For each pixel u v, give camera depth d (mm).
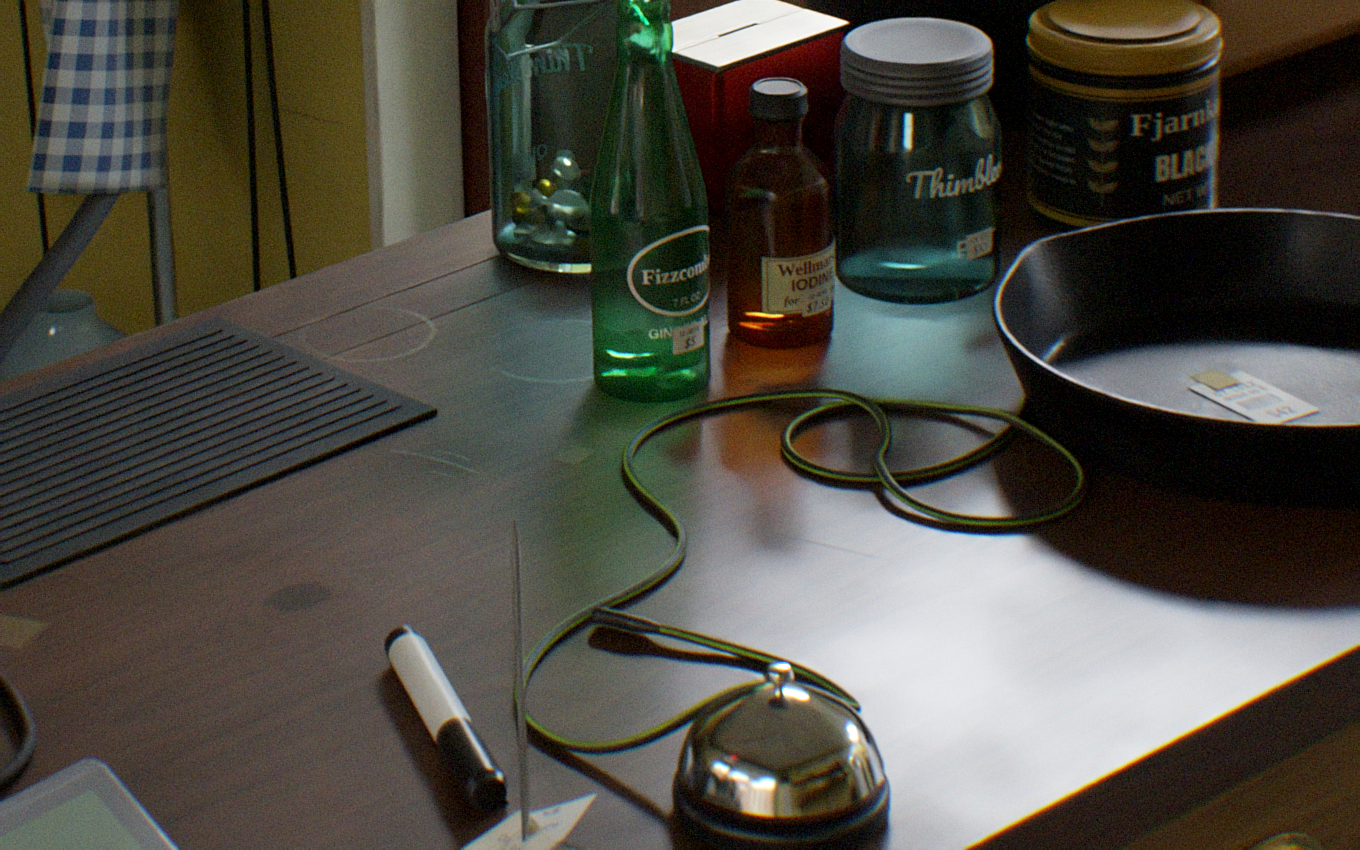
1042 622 1733
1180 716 1651
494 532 1834
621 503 1858
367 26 3608
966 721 1653
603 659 1714
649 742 1618
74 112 3505
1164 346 1994
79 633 1756
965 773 1613
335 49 3673
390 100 3633
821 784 1548
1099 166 2129
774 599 1761
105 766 1555
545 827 1535
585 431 1935
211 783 1627
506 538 1828
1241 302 2038
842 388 1972
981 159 2048
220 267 3899
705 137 2181
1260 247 2040
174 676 1715
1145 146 2122
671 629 1722
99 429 1952
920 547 1804
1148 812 1630
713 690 1685
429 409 1959
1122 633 1721
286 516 1859
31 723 1669
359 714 1677
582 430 1936
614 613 1733
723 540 1818
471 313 2079
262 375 2006
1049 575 1774
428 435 1938
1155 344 1996
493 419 1952
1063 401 1862
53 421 1961
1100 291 2022
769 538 1818
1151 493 1849
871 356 2008
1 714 1689
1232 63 2256
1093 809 1606
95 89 3516
